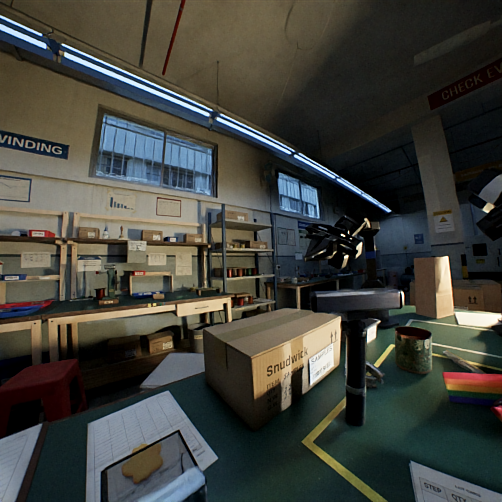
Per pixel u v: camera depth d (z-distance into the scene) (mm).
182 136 2496
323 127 2966
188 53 1705
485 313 699
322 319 442
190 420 290
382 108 2485
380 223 6117
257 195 3208
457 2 1255
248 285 2934
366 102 2395
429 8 1312
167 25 1438
